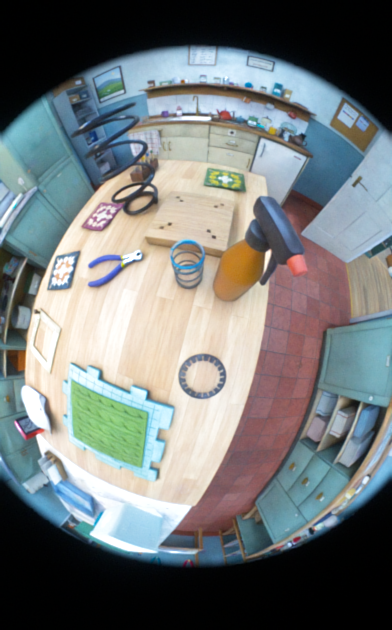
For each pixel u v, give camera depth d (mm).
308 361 1070
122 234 340
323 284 1246
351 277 1300
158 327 290
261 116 570
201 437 239
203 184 393
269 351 1094
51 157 395
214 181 394
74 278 311
